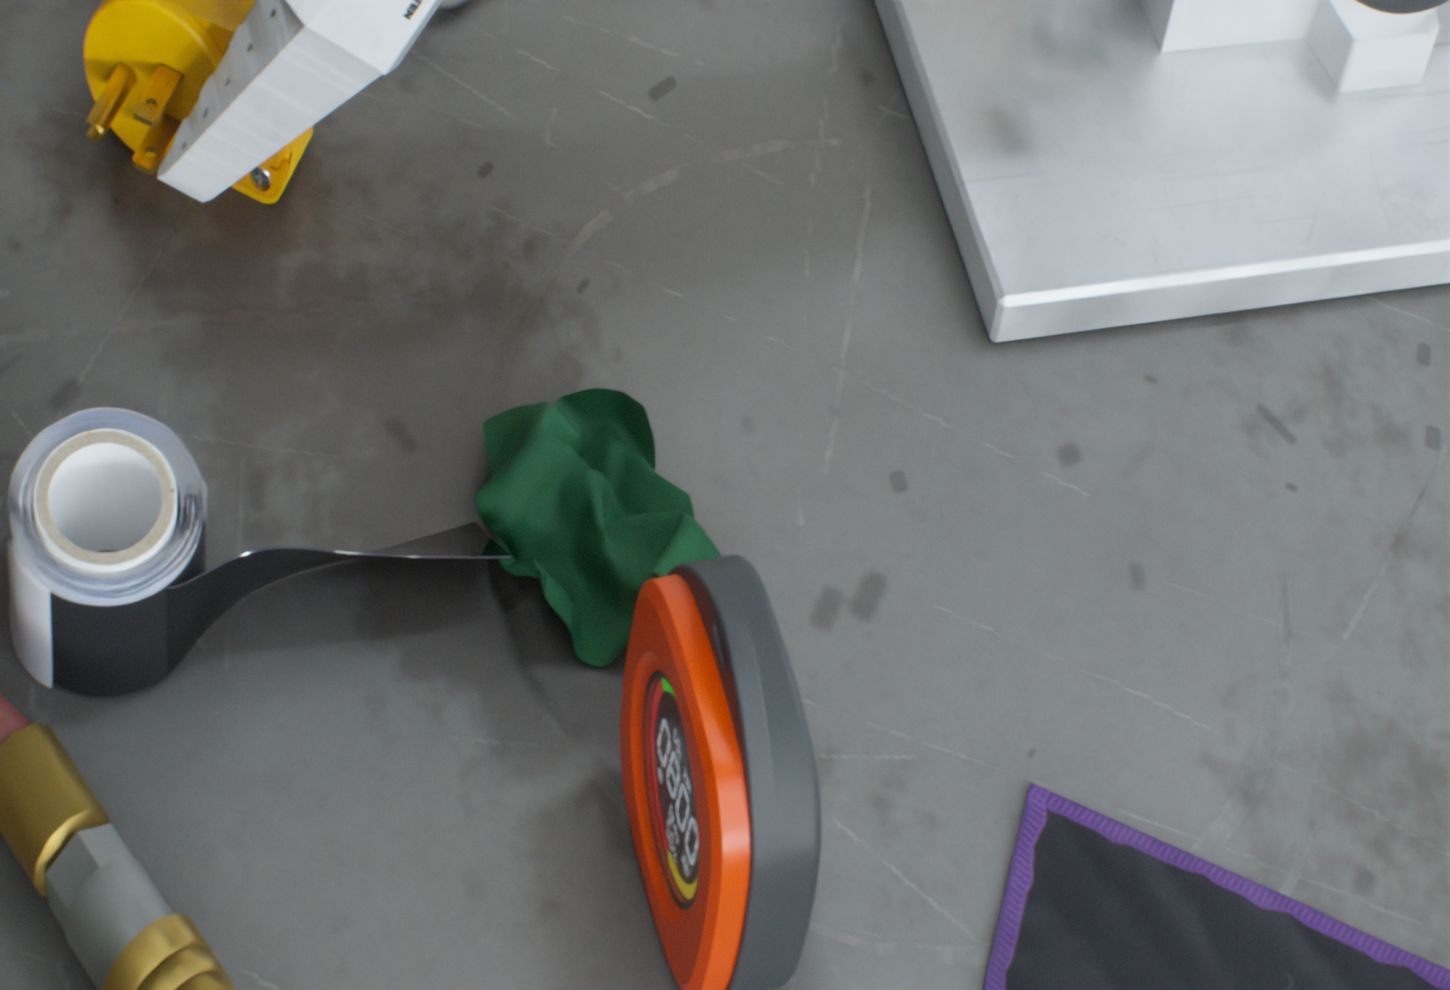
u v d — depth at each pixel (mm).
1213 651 707
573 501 680
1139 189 771
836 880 653
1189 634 708
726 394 727
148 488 654
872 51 805
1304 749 695
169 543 642
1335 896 672
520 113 770
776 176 772
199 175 707
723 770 585
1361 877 676
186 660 657
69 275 714
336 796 644
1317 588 723
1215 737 692
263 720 652
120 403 695
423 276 733
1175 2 792
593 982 628
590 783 656
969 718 684
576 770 658
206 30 712
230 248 727
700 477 711
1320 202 780
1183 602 714
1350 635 716
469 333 725
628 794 645
